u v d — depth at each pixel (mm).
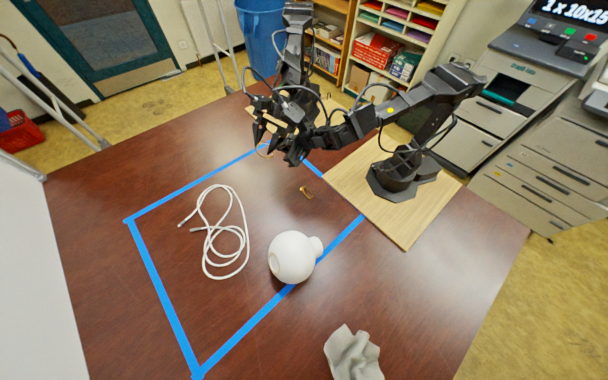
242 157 919
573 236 1656
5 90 1966
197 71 2889
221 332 572
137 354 543
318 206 792
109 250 688
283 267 548
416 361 546
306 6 694
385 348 559
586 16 1151
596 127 1087
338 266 673
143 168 876
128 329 572
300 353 550
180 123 1034
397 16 1781
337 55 2533
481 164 2052
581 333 1303
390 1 1727
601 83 1032
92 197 796
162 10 2360
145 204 783
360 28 2144
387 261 685
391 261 685
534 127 1359
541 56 1209
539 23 1273
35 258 596
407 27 1778
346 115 495
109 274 648
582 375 1193
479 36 1707
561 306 1383
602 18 1121
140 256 679
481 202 815
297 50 639
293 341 564
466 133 1718
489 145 1631
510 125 1477
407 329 583
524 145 1330
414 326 588
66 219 745
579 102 1206
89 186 822
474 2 1621
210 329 575
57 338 511
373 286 642
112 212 763
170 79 2769
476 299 628
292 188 835
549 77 1231
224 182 845
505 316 1346
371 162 902
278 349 554
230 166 890
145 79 2653
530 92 1324
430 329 584
